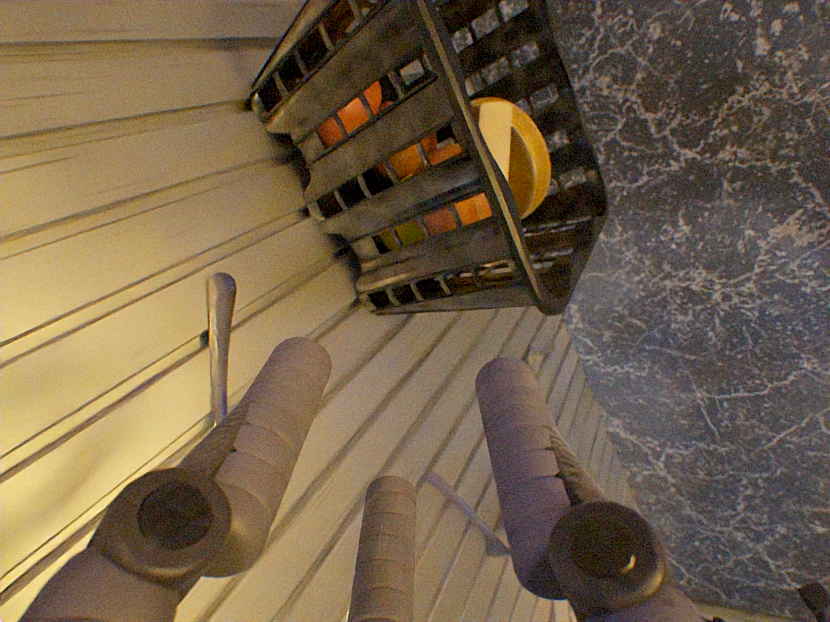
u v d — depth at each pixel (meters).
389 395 0.421
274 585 0.291
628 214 0.657
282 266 0.340
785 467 0.742
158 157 0.281
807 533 0.786
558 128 0.454
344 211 0.346
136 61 0.280
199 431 0.282
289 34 0.295
